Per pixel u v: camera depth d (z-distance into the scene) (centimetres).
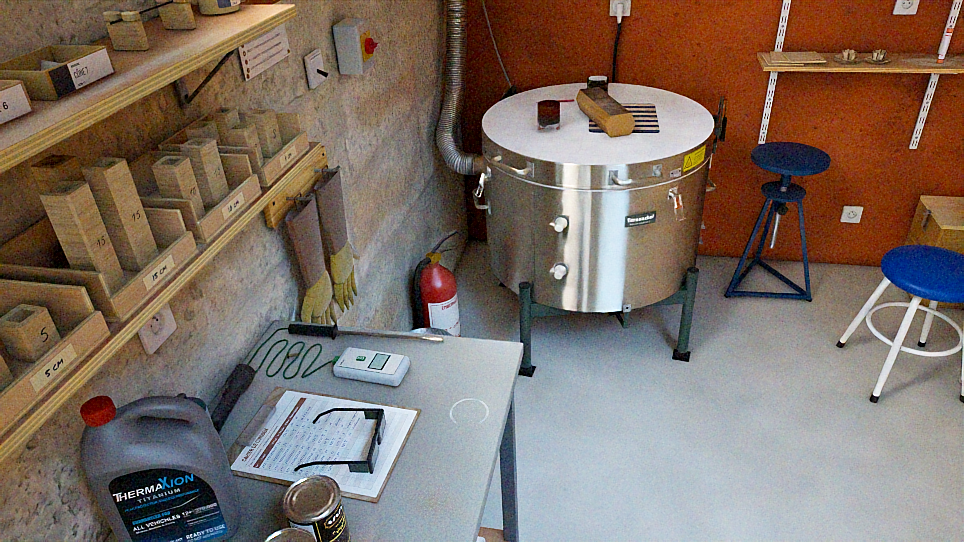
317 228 168.4
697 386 258.7
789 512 209.9
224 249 140.7
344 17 190.0
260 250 154.8
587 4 285.5
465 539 109.3
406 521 112.7
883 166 296.1
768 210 317.6
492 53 304.7
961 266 231.9
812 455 228.3
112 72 86.7
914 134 285.3
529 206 233.3
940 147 287.7
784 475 221.8
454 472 120.9
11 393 69.6
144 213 92.2
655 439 237.4
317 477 106.7
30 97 78.7
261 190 115.4
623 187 219.3
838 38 273.3
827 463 225.2
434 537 109.9
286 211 160.6
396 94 235.4
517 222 240.9
